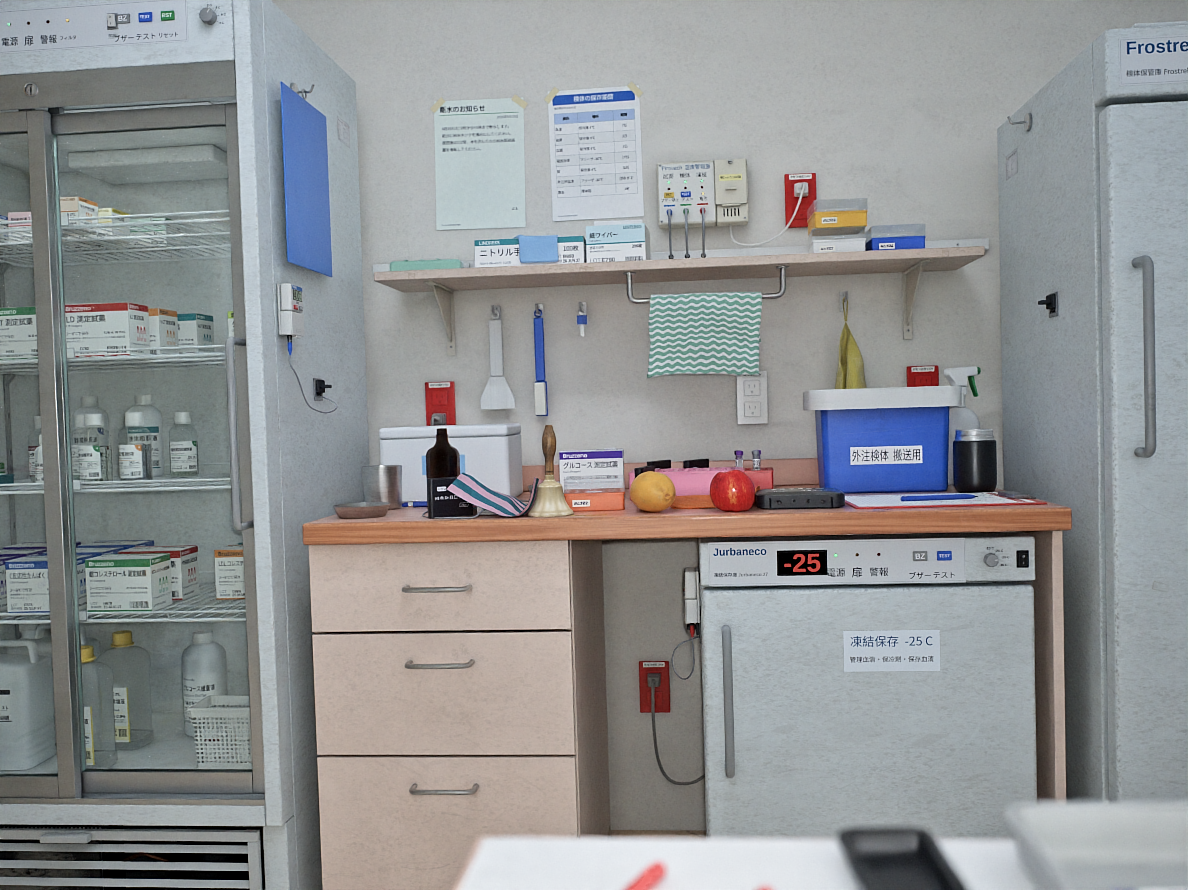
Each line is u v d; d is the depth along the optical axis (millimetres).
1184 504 1670
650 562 2435
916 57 2343
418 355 2466
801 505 1835
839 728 1796
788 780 1807
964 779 1781
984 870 539
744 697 1809
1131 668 1686
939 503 1815
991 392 2354
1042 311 1991
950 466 2235
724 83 2382
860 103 2357
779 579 1796
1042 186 1971
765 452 2403
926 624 1777
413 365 2468
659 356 2210
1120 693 1690
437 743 1852
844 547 1785
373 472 2046
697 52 2385
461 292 2452
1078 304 1805
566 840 593
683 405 2415
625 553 2439
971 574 1768
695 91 2388
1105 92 1664
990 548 1764
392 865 1867
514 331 2444
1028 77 2323
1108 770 1751
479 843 594
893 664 1784
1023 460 2132
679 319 2202
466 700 1844
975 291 2349
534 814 1841
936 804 1786
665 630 2437
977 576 1767
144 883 1879
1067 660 1907
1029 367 2078
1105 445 1709
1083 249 1775
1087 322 1767
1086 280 1766
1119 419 1675
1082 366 1795
